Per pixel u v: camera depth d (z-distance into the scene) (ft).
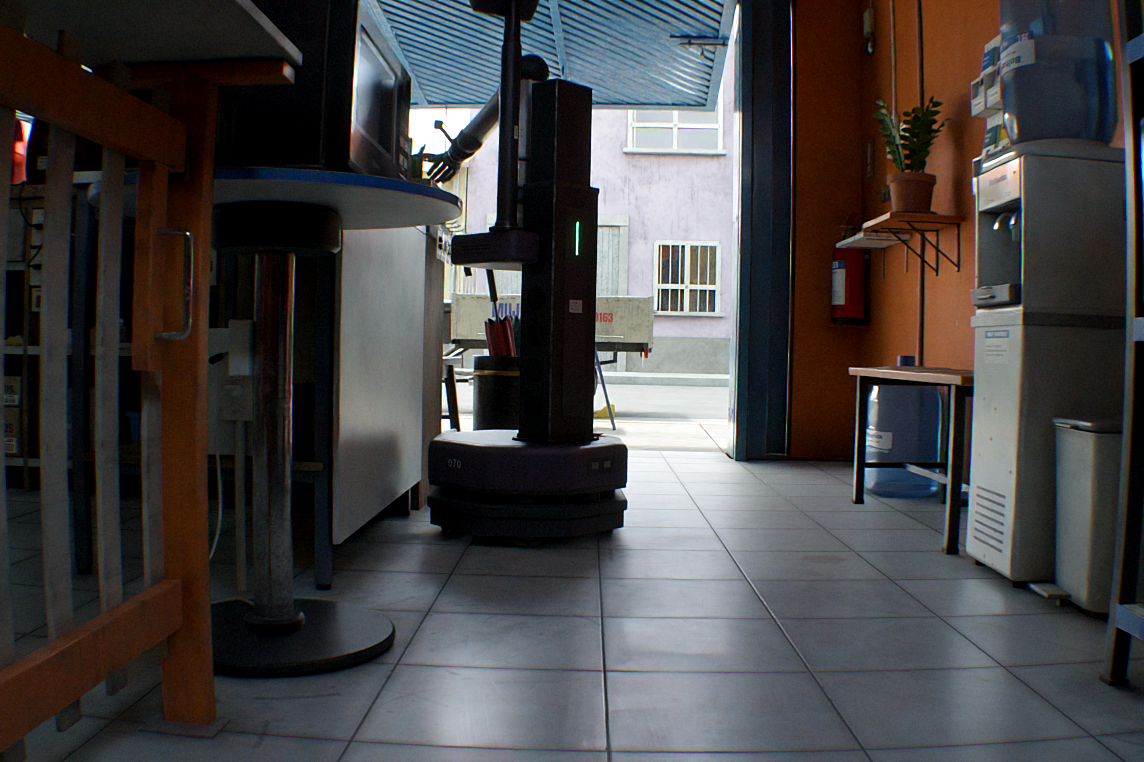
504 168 8.170
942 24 11.456
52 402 2.994
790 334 15.814
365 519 7.171
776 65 15.817
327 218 5.063
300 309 9.752
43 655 2.803
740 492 11.558
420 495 9.871
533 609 6.190
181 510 3.949
